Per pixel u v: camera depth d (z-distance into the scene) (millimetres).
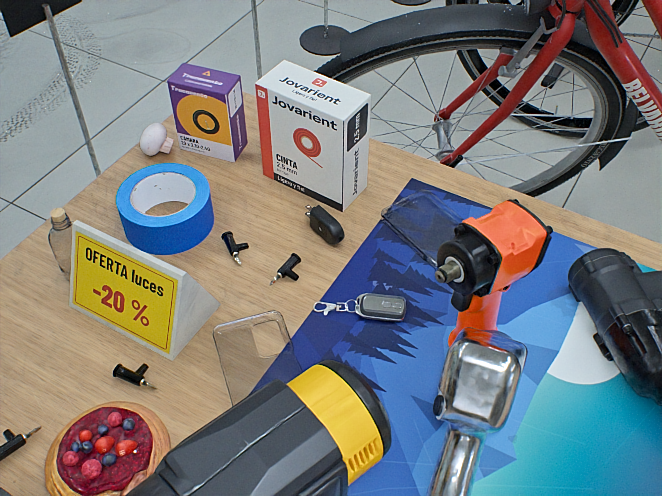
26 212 1833
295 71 915
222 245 922
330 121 864
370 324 836
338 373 499
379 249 913
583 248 915
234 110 979
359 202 974
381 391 778
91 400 774
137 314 807
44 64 2261
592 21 1137
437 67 2256
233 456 453
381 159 1031
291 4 2502
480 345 635
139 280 788
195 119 992
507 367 621
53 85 2189
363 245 918
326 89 890
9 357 810
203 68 979
